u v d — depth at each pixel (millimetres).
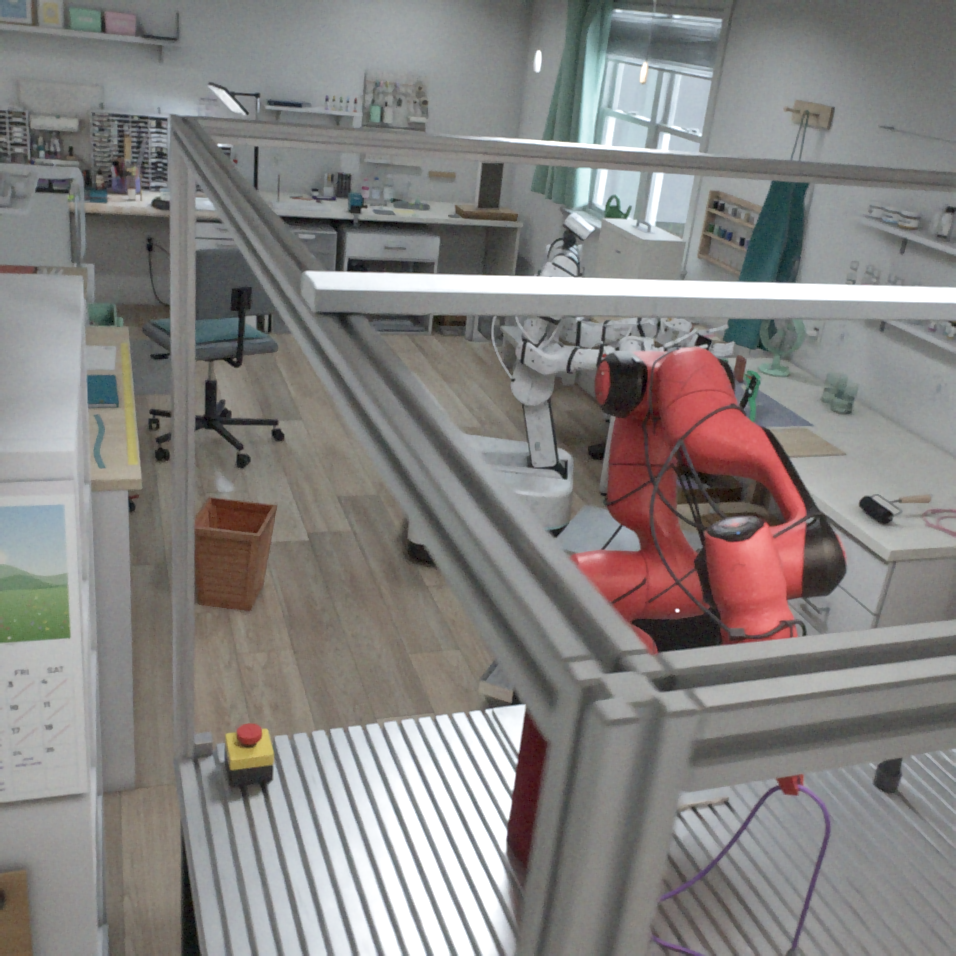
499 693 3182
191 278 1451
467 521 386
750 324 4394
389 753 1832
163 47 6341
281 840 1619
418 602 3877
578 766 313
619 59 6076
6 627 1242
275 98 6650
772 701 304
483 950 1471
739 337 4432
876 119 3876
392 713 3259
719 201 4879
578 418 5847
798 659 327
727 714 298
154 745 3006
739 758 309
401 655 3552
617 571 1701
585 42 5760
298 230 6446
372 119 6792
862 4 3929
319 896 1527
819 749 318
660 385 1560
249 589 3654
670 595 1710
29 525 1202
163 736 3045
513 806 1637
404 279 641
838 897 1638
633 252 4918
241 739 1708
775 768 315
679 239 4921
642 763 305
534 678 333
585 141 6050
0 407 1276
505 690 3170
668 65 5381
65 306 1674
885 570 2874
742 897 1616
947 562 2921
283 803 1692
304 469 4833
